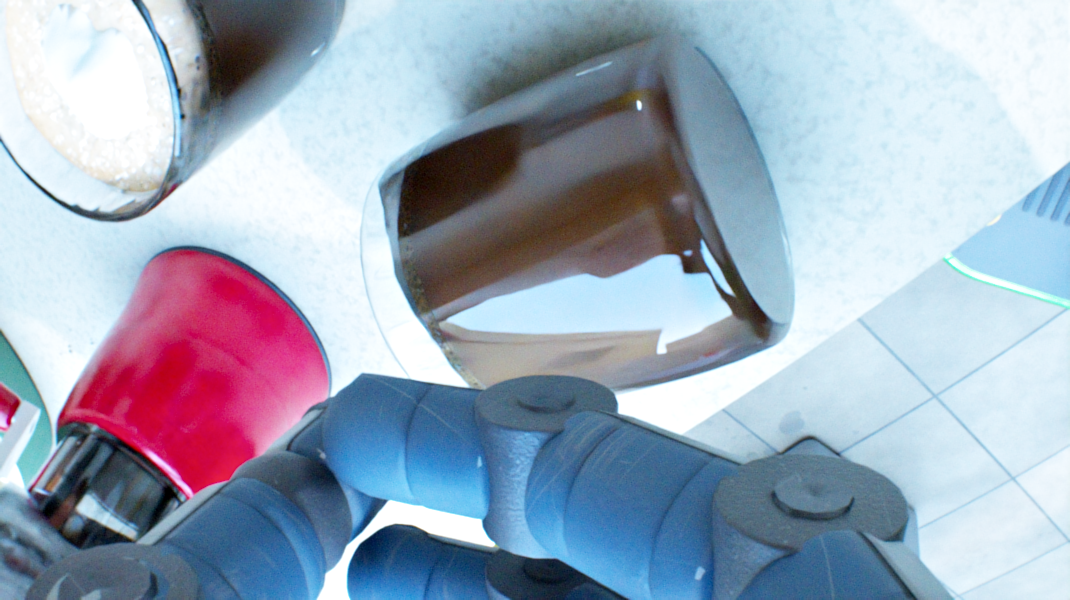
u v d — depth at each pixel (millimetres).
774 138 235
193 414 278
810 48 214
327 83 259
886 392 1372
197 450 275
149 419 266
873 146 227
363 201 286
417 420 89
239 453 294
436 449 87
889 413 1400
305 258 311
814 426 1462
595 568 75
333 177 283
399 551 99
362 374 97
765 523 61
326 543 93
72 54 170
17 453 292
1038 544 1530
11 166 325
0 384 304
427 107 256
